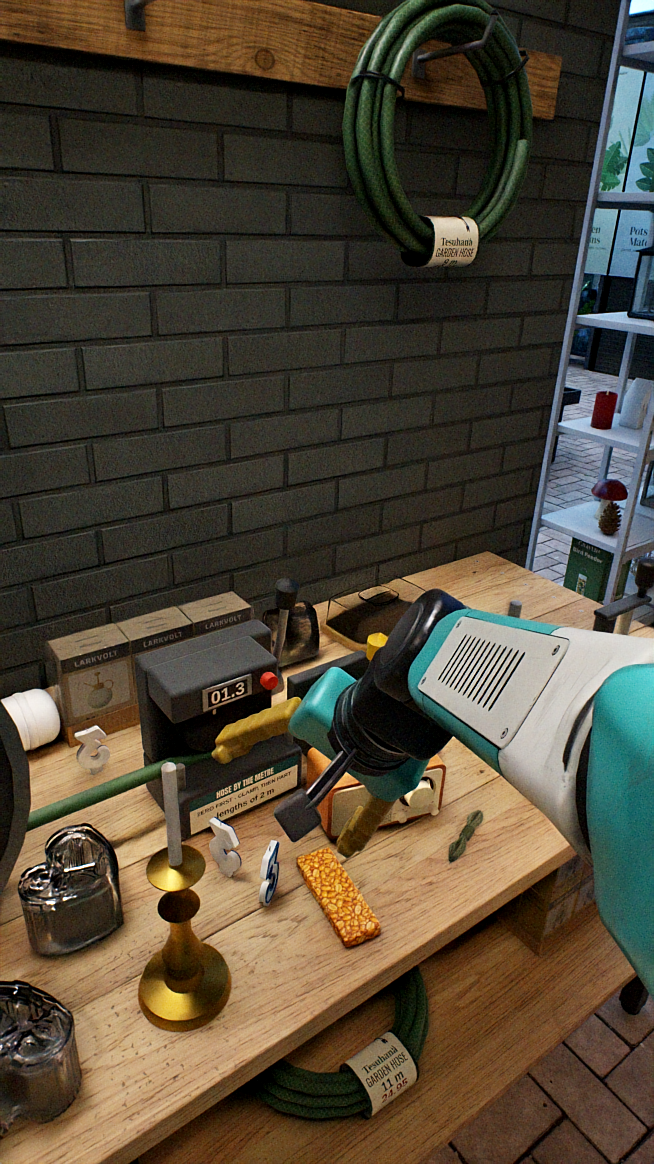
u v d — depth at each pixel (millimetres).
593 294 8114
